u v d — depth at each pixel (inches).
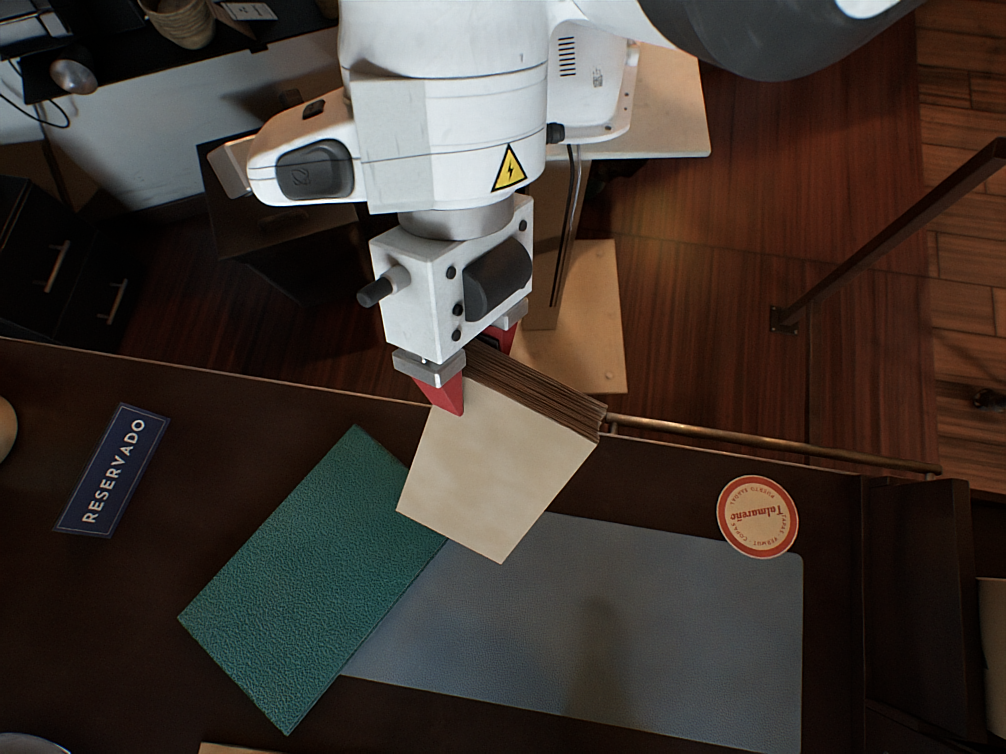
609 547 21.92
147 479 22.83
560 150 27.60
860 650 20.37
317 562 21.29
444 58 7.83
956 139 72.59
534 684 20.56
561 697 20.43
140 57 45.83
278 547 21.47
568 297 65.93
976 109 73.92
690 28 6.74
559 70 25.52
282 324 65.62
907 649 18.46
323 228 50.26
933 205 41.42
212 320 65.80
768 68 7.06
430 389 12.49
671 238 68.65
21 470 22.96
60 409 23.69
